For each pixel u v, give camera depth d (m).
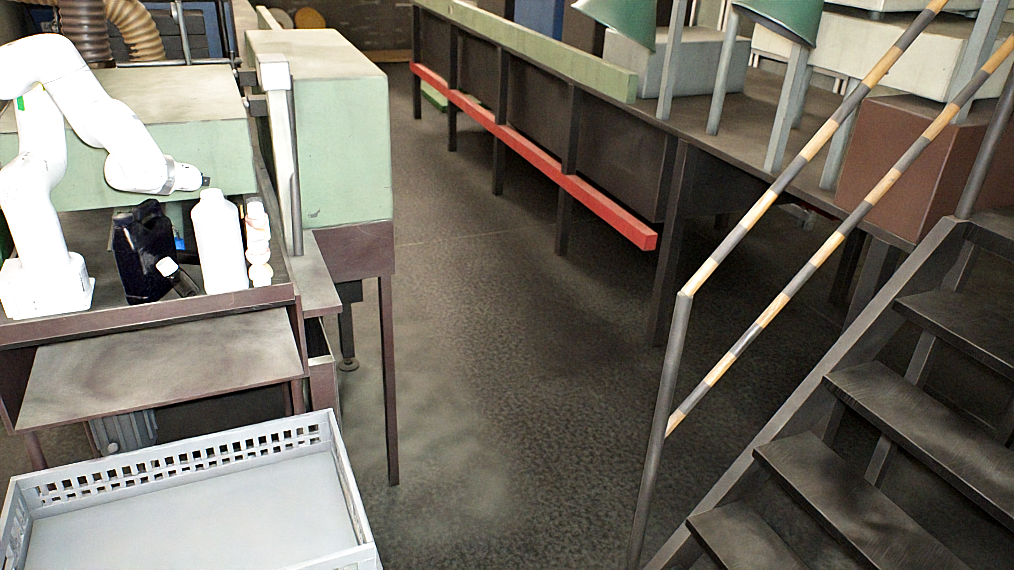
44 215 1.285
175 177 1.325
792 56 2.192
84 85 1.188
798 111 2.838
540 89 4.063
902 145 1.879
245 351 1.590
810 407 1.805
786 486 1.693
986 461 1.497
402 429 2.625
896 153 1.899
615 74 3.124
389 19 8.582
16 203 1.248
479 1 4.759
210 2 2.694
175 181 1.327
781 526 2.294
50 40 1.151
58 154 1.345
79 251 1.571
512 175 5.090
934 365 3.167
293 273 1.512
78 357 1.541
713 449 2.606
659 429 1.608
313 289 1.534
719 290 3.697
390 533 2.196
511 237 4.157
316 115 1.671
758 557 1.714
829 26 2.095
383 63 8.217
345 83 1.662
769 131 2.807
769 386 2.969
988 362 1.529
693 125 2.833
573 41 3.663
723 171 3.229
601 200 3.433
